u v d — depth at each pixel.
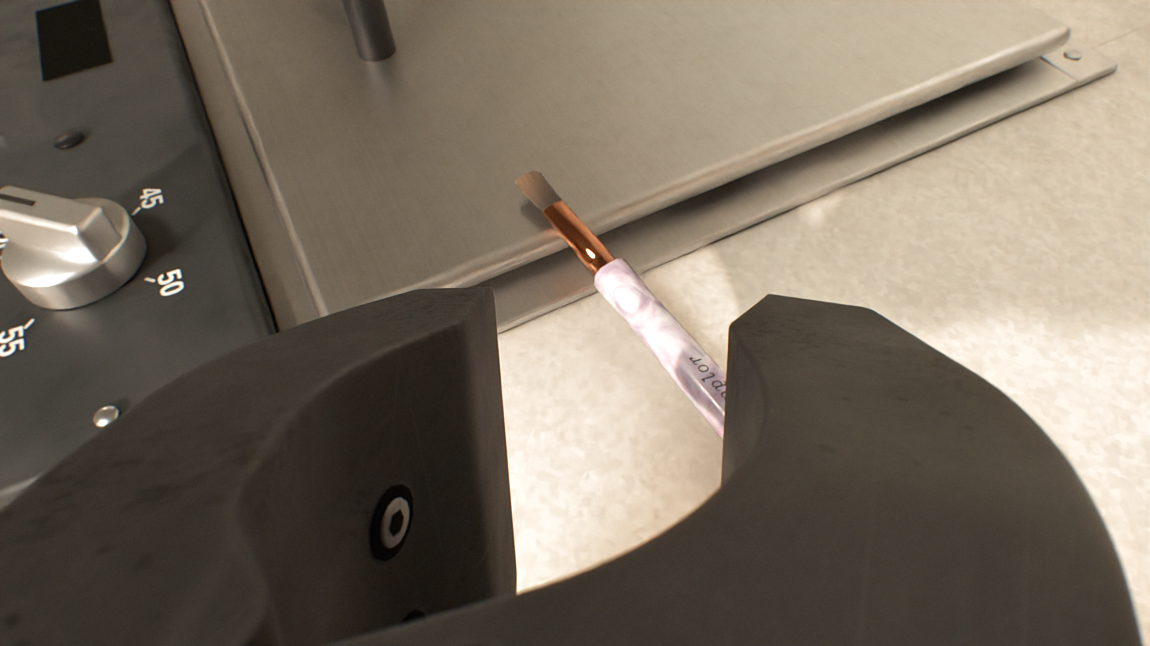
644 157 0.242
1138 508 0.181
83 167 0.254
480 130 0.255
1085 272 0.226
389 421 0.084
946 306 0.221
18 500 0.056
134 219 0.237
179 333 0.208
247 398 0.070
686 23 0.289
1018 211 0.243
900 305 0.222
